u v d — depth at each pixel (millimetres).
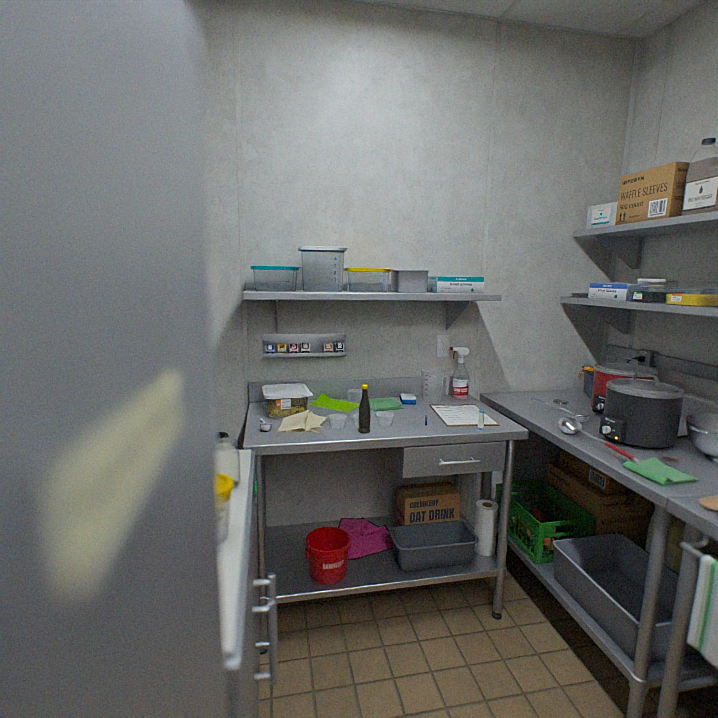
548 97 2230
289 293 1856
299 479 2328
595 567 2006
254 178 2029
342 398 2271
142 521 246
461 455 1816
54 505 147
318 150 2062
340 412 2049
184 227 390
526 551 2118
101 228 194
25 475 130
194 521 410
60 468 152
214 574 542
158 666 274
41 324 141
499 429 1855
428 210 2212
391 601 2134
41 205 142
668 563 1915
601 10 2024
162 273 305
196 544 419
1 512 118
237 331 2134
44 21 147
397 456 1861
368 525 2316
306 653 1832
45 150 146
